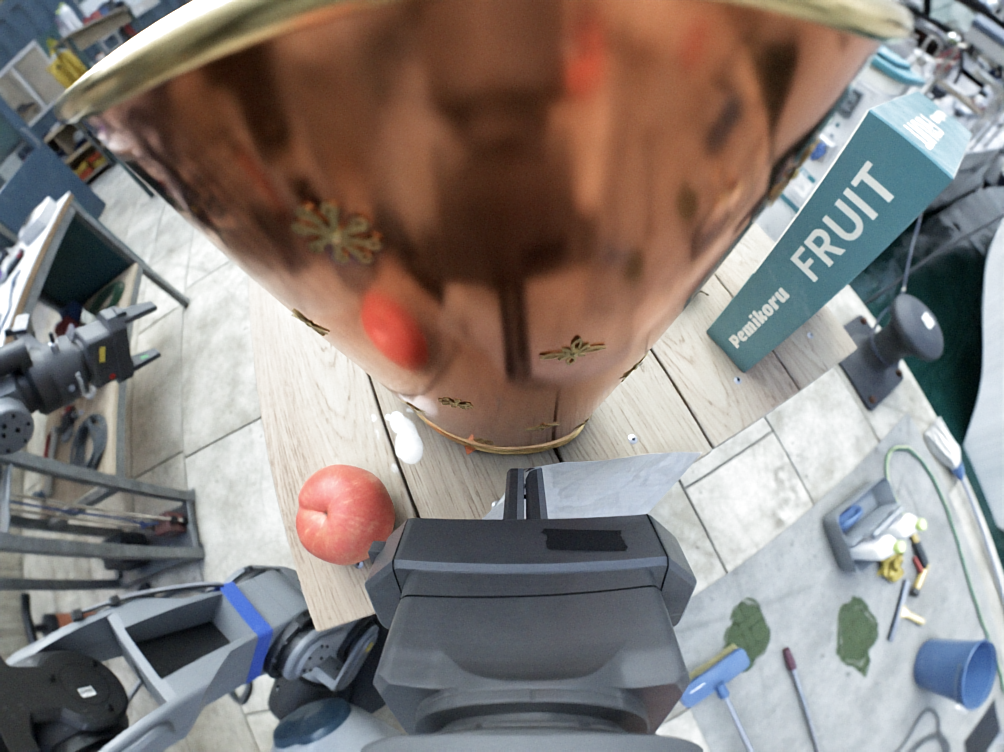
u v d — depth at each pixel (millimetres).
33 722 100
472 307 79
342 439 344
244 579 463
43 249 690
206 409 1334
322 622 280
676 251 66
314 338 391
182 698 228
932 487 951
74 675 169
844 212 163
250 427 1286
